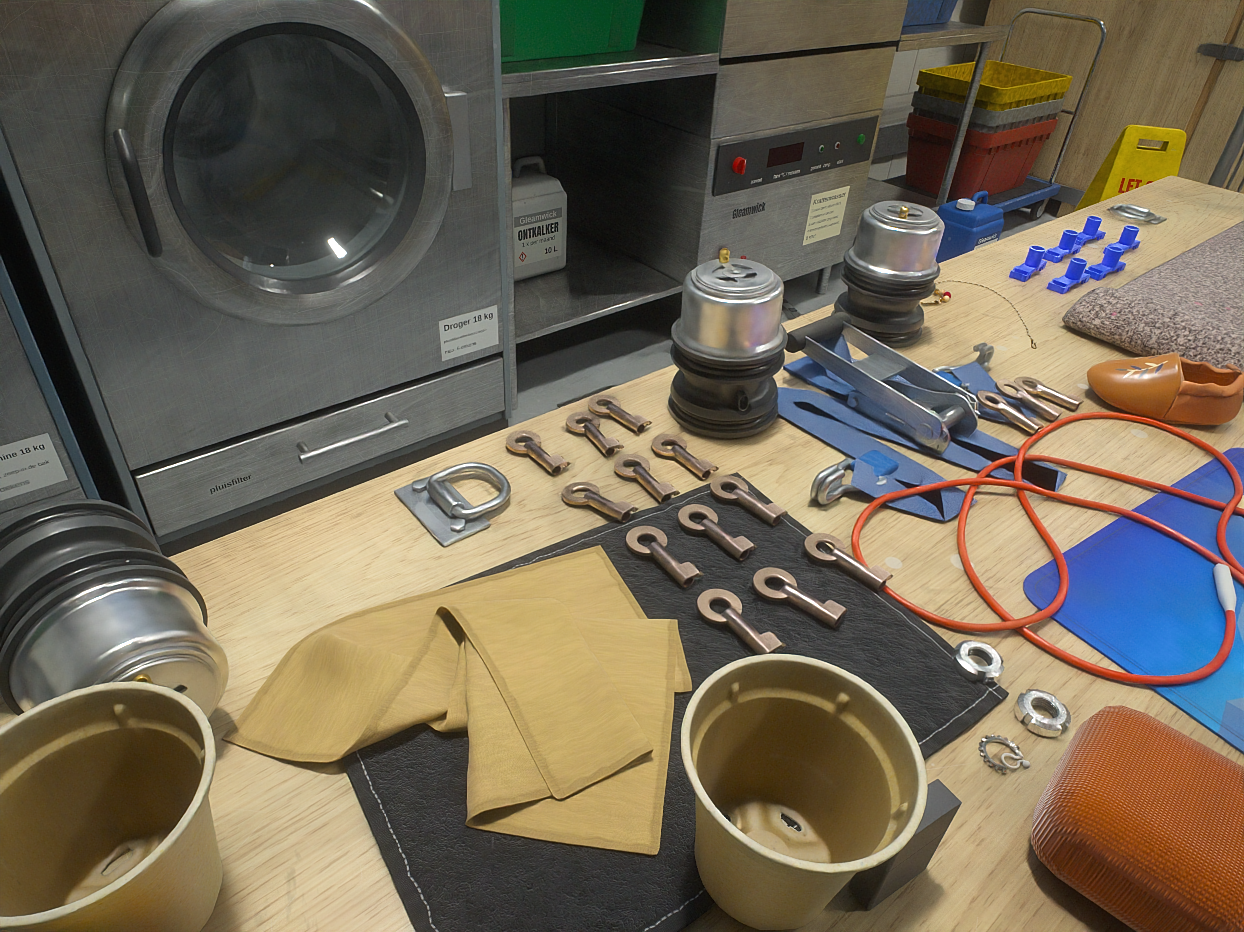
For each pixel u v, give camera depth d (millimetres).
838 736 350
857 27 2367
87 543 399
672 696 423
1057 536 561
